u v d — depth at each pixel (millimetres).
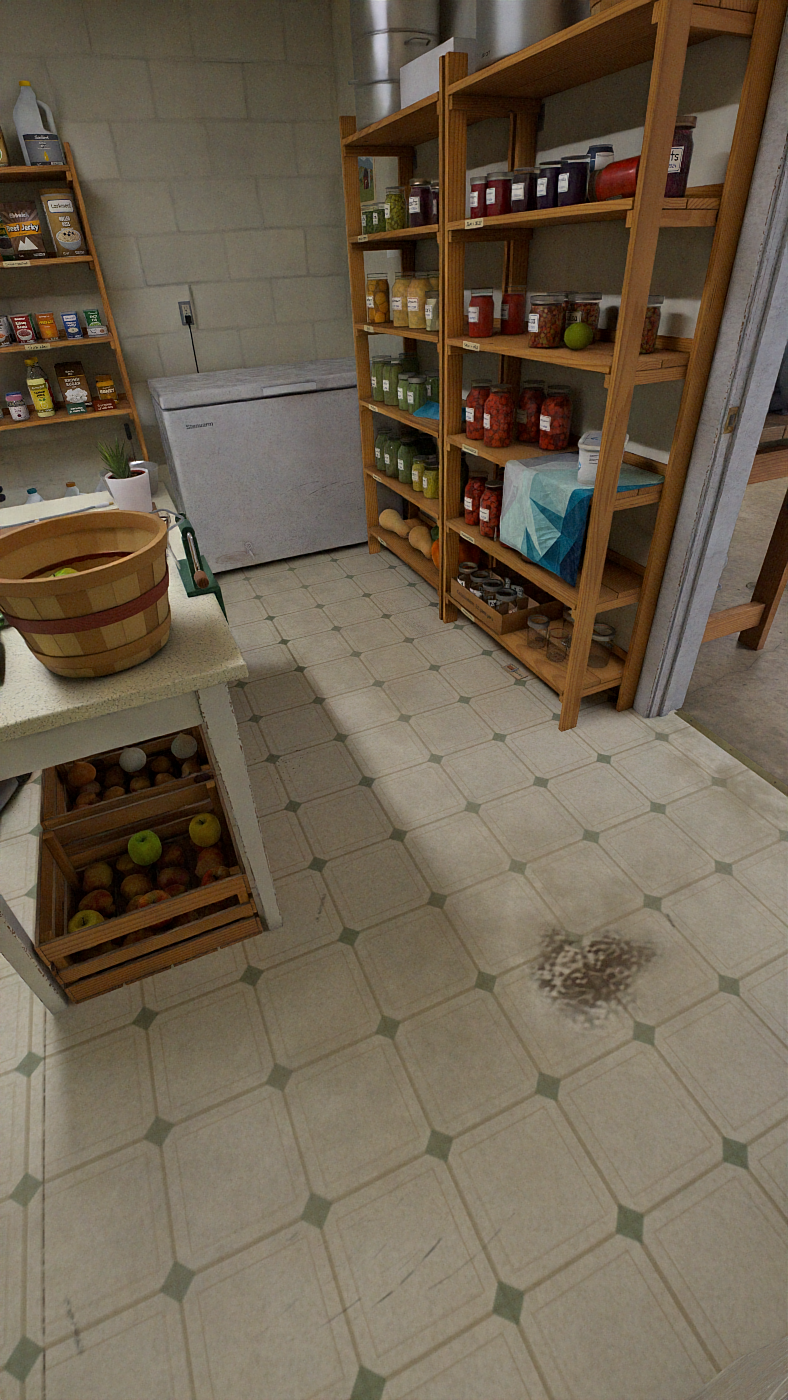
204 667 956
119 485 1478
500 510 2060
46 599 820
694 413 1486
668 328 1514
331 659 2364
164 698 937
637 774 1780
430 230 1839
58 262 2452
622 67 1389
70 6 2262
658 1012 1223
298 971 1331
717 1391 655
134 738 1009
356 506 3097
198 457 2673
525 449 1919
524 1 1294
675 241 1426
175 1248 950
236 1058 1187
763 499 3627
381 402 2649
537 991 1271
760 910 1398
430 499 2480
